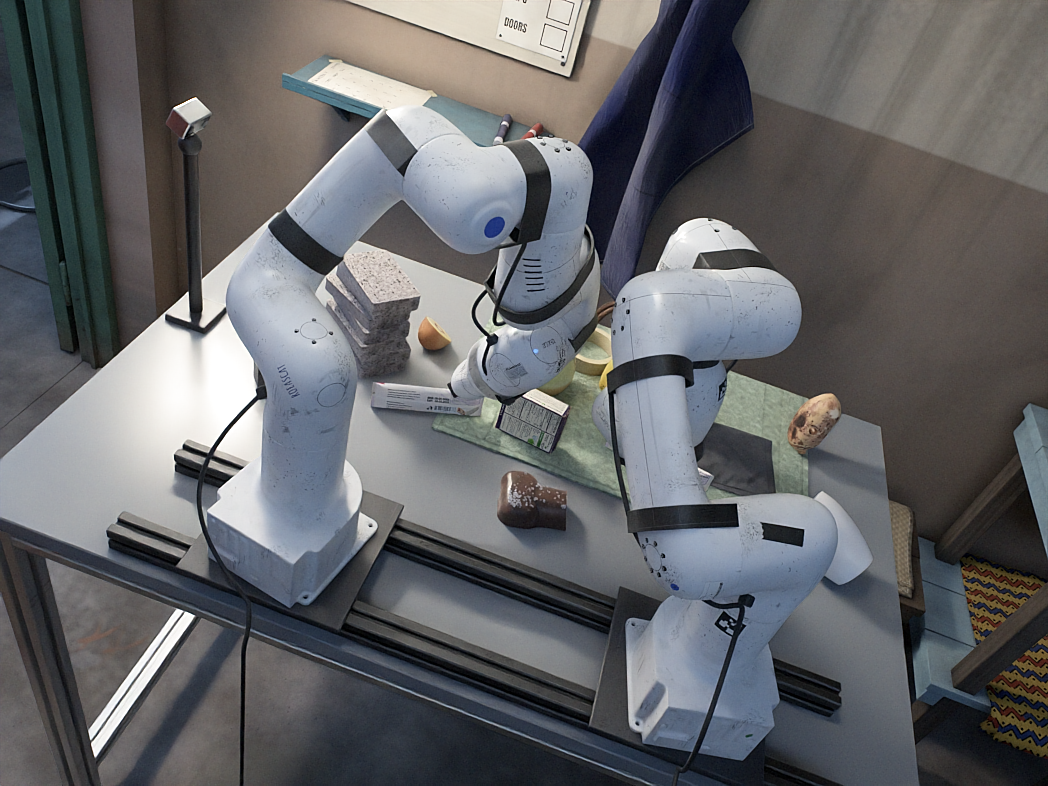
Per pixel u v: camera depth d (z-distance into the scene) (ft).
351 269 3.593
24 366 7.251
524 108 5.353
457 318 4.273
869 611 3.445
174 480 3.132
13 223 8.639
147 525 2.848
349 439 3.487
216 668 5.670
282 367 2.305
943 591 6.127
